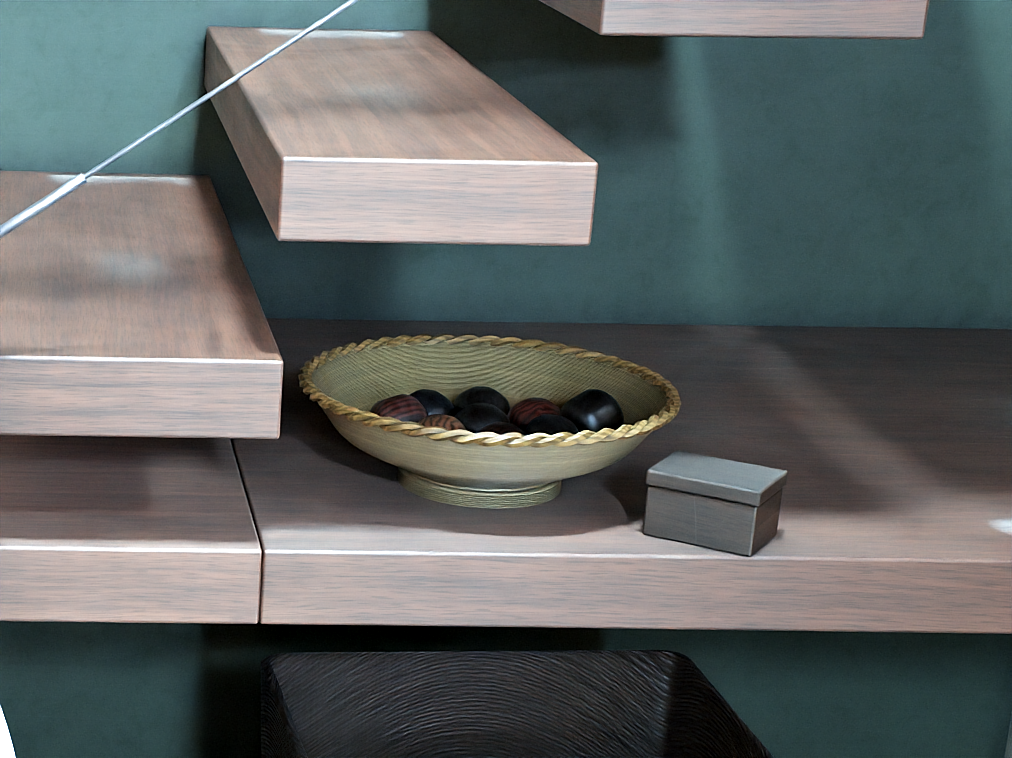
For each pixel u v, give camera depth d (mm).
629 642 3270
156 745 3293
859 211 3073
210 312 2314
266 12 2949
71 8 2936
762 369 2900
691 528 2261
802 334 3074
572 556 2233
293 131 2212
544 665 2764
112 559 2212
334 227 2107
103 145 2997
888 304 3118
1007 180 3068
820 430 2653
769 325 3121
